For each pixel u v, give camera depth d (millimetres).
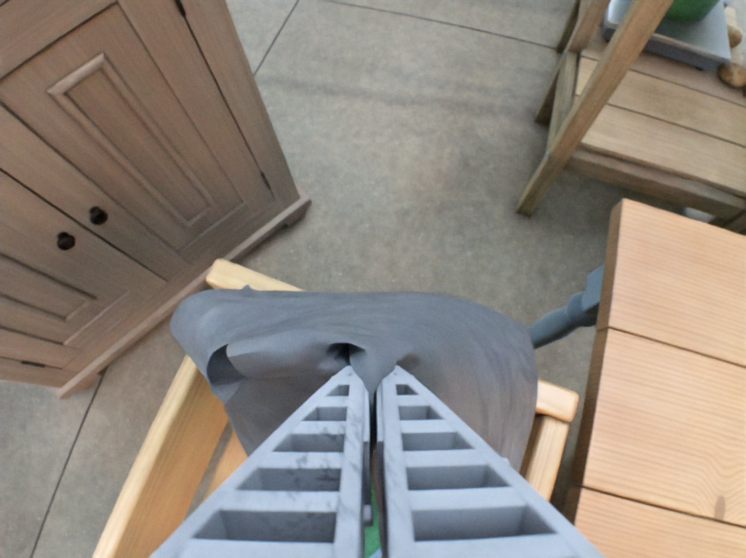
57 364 911
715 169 898
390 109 1357
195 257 1007
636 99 967
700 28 948
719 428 327
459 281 1157
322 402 81
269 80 1413
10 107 475
